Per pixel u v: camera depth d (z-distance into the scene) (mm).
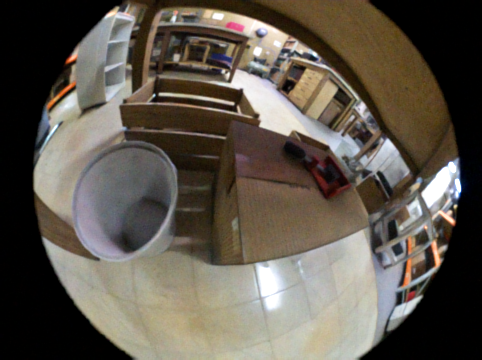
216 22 1874
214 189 425
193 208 434
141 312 140
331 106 1963
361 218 262
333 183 287
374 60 178
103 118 470
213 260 312
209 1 159
